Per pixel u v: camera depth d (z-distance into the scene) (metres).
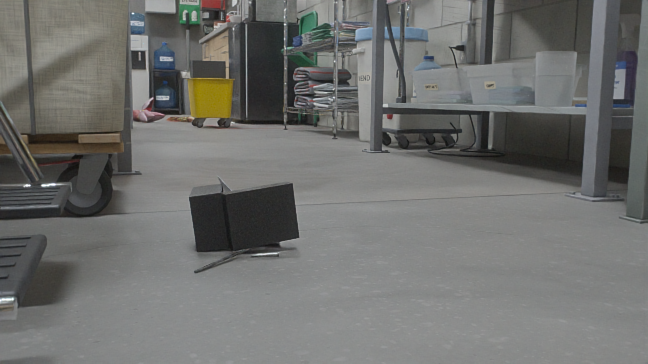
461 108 2.026
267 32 5.157
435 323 0.613
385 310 0.649
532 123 2.524
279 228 0.888
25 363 0.511
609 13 1.348
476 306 0.665
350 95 3.688
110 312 0.634
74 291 0.701
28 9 1.009
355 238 0.984
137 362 0.515
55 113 1.054
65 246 0.910
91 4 1.040
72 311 0.635
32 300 0.668
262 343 0.558
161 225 1.066
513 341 0.569
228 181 1.638
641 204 1.139
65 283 0.730
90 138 1.081
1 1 0.997
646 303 0.682
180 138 3.332
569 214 1.215
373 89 2.557
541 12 2.449
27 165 0.758
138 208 1.226
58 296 0.682
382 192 1.475
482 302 0.679
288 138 3.435
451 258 0.866
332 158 2.306
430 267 0.818
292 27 5.220
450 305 0.667
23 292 0.365
